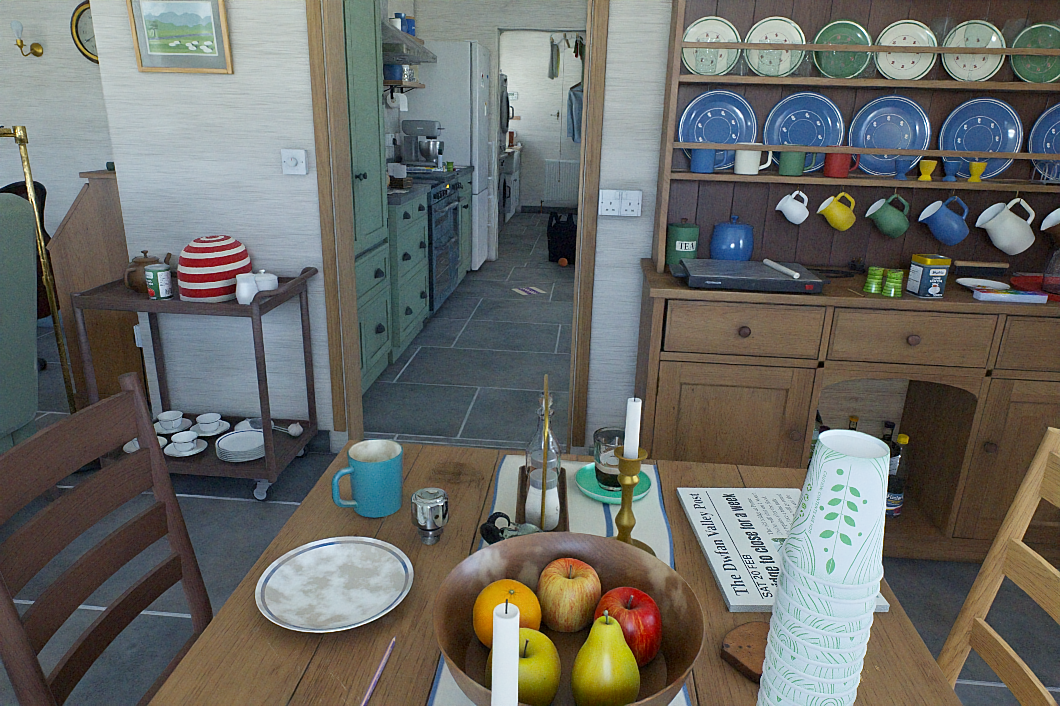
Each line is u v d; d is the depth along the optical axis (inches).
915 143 90.97
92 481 41.19
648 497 44.88
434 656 31.41
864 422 104.33
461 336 175.99
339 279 105.74
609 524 41.82
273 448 96.65
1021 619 80.60
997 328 80.97
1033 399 83.18
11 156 179.59
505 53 370.74
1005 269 95.78
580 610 31.28
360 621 32.47
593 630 27.19
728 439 88.18
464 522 41.70
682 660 29.32
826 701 23.98
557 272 249.76
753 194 95.63
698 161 89.24
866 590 22.72
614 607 29.90
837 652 23.18
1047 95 88.80
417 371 151.67
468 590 32.55
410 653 31.54
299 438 106.33
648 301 90.31
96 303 91.48
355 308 112.21
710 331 83.88
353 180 122.97
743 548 39.18
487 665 27.73
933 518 92.75
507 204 356.06
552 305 206.72
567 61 369.30
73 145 177.29
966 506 88.12
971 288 84.94
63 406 129.46
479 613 30.25
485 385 144.96
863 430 104.73
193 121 100.33
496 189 259.82
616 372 106.47
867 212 89.79
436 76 223.49
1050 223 89.05
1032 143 89.57
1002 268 93.70
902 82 83.58
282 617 32.74
